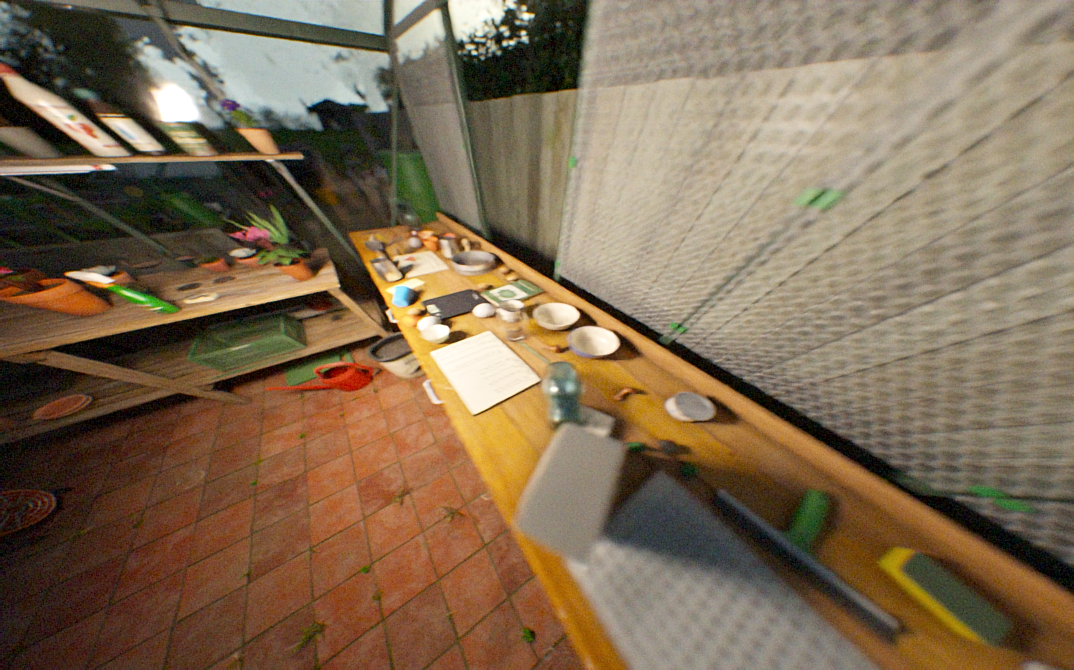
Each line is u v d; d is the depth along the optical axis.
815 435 1.008
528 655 0.740
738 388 1.177
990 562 0.332
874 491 0.400
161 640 0.747
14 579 0.839
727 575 0.347
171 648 0.736
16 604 0.796
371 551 0.913
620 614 0.317
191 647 0.738
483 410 0.537
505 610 0.808
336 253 2.982
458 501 1.039
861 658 0.295
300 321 1.549
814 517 0.385
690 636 0.305
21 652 0.725
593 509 0.249
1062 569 0.674
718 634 0.306
